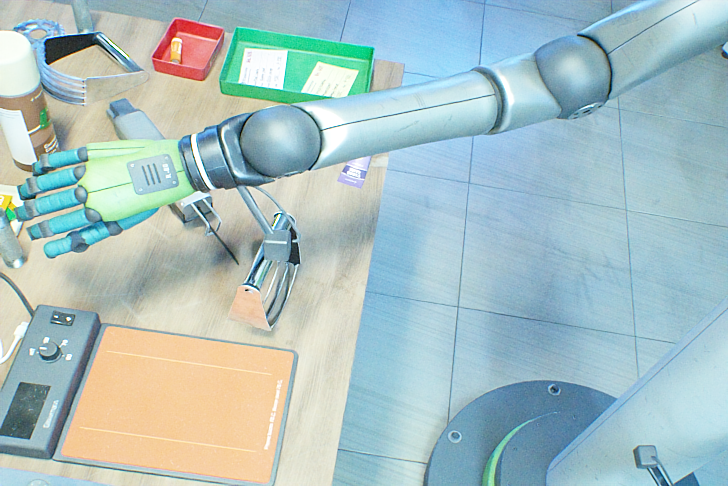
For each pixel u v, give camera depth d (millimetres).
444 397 1695
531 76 829
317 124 746
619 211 2071
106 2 2329
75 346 828
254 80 1140
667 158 2209
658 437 1104
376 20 2424
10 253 885
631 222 2054
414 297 1838
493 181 2083
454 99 795
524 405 1654
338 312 928
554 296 1885
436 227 1969
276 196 1021
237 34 1173
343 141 747
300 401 856
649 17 796
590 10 2578
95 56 1135
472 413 1630
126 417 814
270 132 717
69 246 731
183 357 861
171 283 926
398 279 1863
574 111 852
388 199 2005
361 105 759
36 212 724
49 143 969
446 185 2055
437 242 1941
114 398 824
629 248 2002
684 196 2129
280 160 724
